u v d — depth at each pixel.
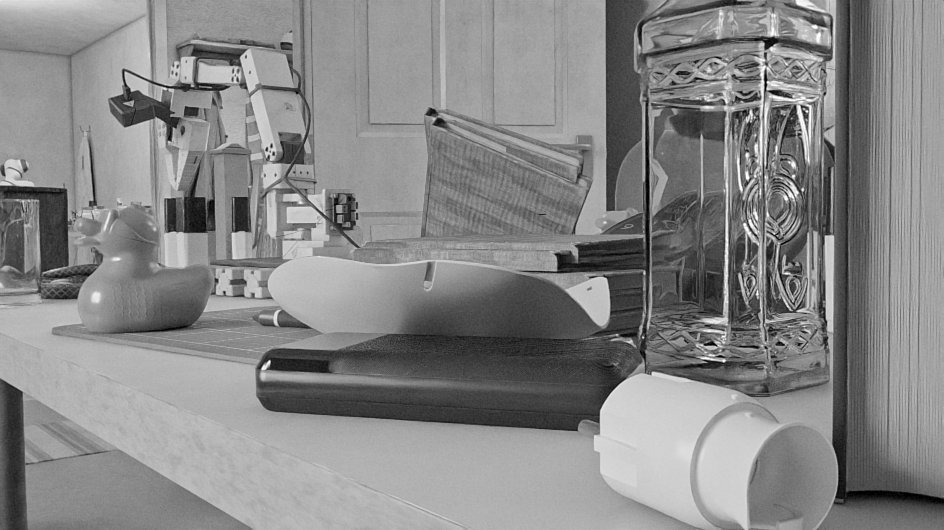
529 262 0.585
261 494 0.338
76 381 0.527
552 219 0.727
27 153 8.756
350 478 0.289
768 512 0.228
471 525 0.243
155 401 0.424
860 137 0.255
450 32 2.362
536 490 0.274
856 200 0.255
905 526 0.239
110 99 1.168
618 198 1.388
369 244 0.697
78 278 1.153
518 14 2.395
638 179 1.346
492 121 2.399
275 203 1.088
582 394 0.343
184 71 1.192
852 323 0.257
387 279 0.415
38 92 8.799
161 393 0.437
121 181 7.894
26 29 7.749
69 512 2.625
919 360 0.254
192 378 0.478
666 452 0.228
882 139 0.255
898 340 0.256
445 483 0.282
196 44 4.538
